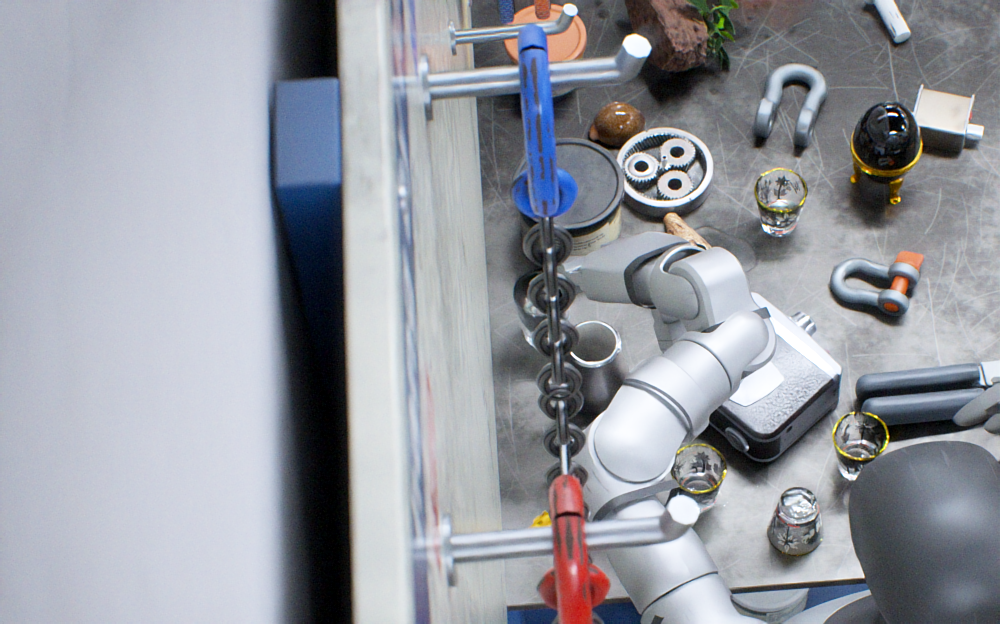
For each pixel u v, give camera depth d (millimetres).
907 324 2240
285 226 941
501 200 2304
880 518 1633
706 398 1857
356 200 915
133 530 584
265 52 945
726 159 2328
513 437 2181
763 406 2135
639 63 1227
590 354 2209
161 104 677
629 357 2222
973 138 2342
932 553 1606
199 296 721
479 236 1983
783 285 2260
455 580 1114
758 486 2159
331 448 1087
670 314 1928
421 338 1043
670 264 1943
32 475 479
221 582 721
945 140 2322
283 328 934
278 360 910
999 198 2308
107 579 547
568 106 2357
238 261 816
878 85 2371
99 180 575
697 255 1907
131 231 613
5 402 461
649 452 1820
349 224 910
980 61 2386
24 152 494
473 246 1815
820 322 2241
